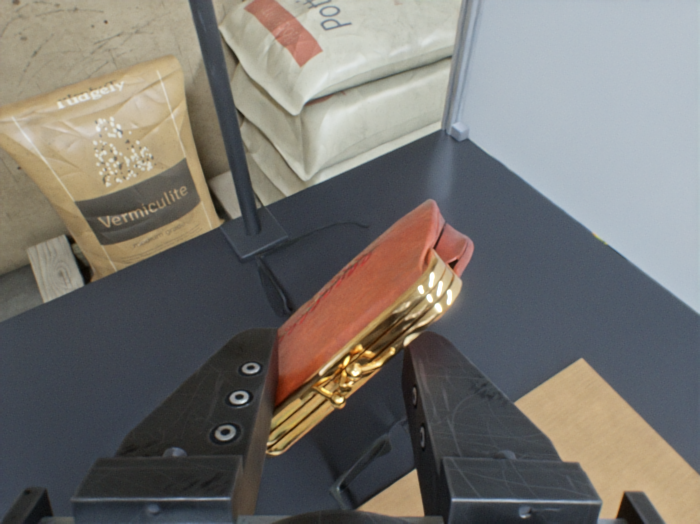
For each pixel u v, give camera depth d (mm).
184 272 560
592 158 556
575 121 553
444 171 668
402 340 172
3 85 1190
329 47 1116
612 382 482
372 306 183
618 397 468
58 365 489
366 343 173
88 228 1188
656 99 470
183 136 1212
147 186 1190
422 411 153
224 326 517
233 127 465
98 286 548
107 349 500
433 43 1186
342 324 190
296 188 1343
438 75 1242
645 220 535
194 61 1401
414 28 1171
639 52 464
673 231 514
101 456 436
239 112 1589
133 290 545
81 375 483
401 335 172
